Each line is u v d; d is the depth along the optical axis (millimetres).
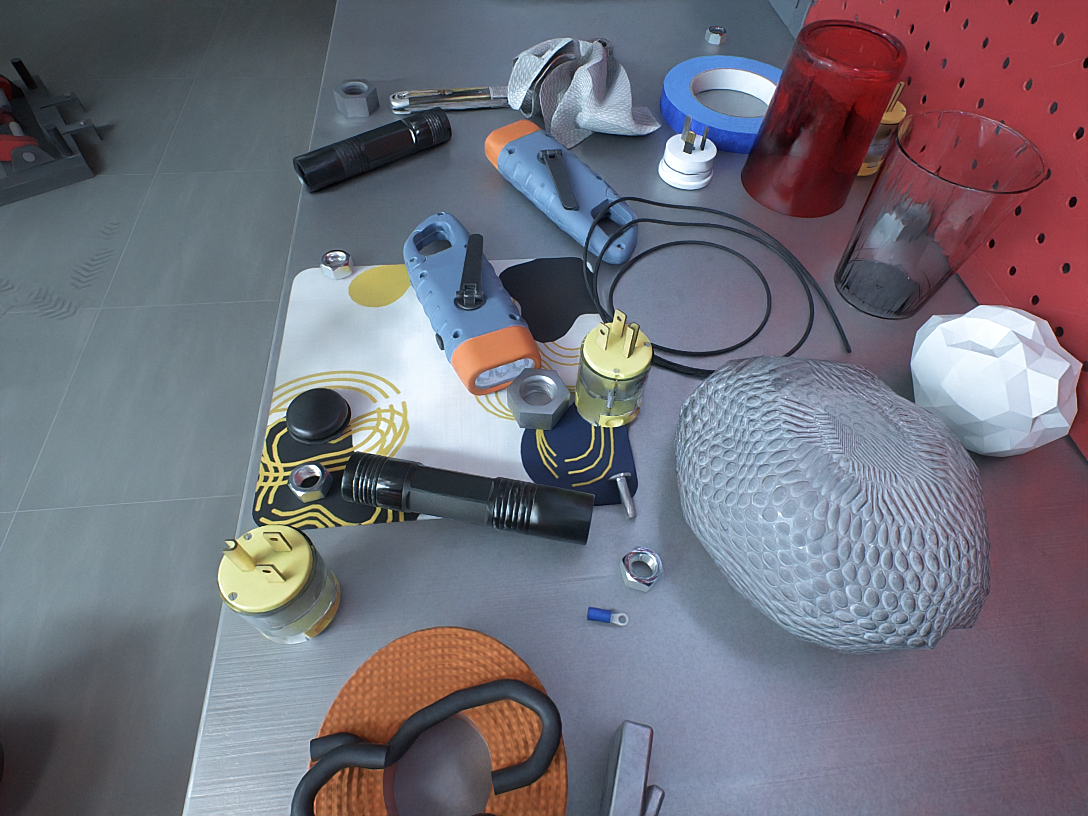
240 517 308
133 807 1036
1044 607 298
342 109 512
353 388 354
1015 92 374
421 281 373
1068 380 314
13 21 2534
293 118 2214
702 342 386
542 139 456
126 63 2383
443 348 355
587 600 291
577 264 420
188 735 1100
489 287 367
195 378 1545
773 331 394
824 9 566
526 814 221
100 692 1134
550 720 232
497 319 350
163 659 1170
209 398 1513
